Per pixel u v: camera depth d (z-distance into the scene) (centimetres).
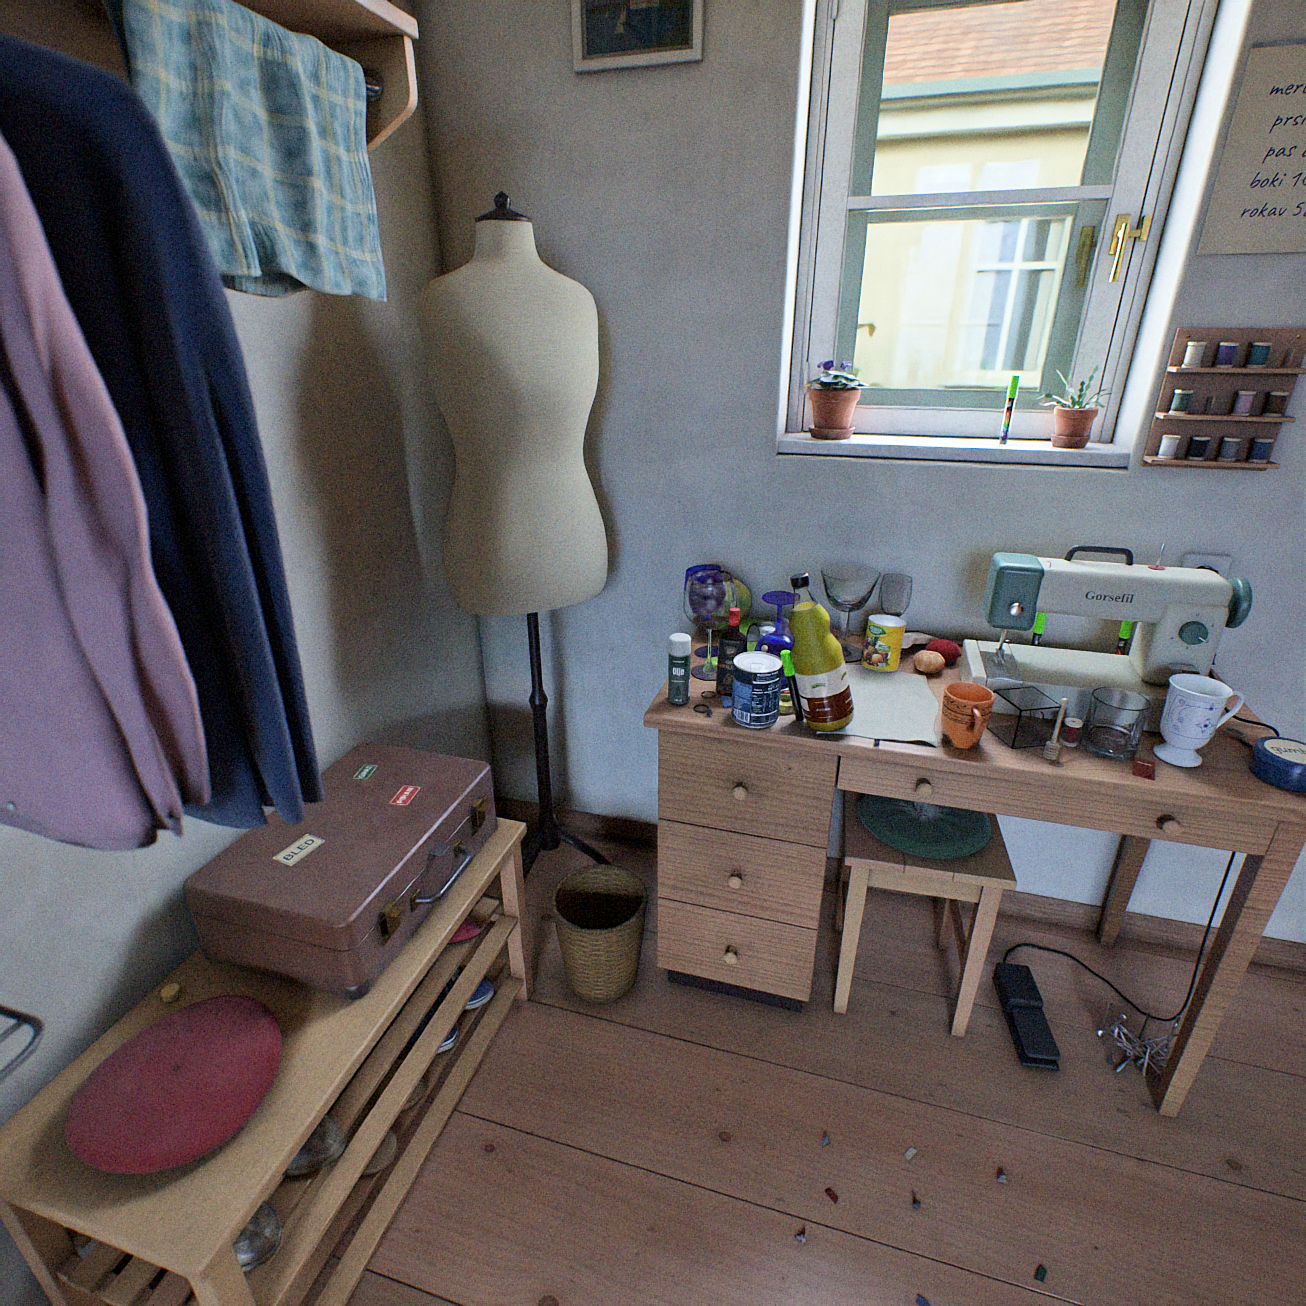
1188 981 172.4
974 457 154.2
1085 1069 152.0
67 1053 104.5
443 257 168.6
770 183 144.6
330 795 135.6
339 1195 107.1
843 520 166.0
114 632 53.2
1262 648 151.9
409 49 100.9
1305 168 121.8
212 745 70.9
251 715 68.3
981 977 173.5
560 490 149.6
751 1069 152.2
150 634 53.9
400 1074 124.5
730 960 153.6
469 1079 143.4
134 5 68.9
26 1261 102.2
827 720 127.3
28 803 67.8
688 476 172.2
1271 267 128.2
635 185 151.6
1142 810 119.6
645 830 215.9
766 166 143.7
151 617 53.6
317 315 134.3
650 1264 120.5
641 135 147.7
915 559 164.8
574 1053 155.6
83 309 56.5
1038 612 132.6
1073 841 180.3
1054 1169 134.0
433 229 164.8
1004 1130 140.5
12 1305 101.0
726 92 140.9
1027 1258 121.2
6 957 95.1
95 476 49.6
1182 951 180.6
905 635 156.7
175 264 53.3
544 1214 127.4
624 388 168.5
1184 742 118.6
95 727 58.8
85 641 54.1
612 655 197.2
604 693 202.7
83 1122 90.8
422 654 180.0
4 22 81.9
